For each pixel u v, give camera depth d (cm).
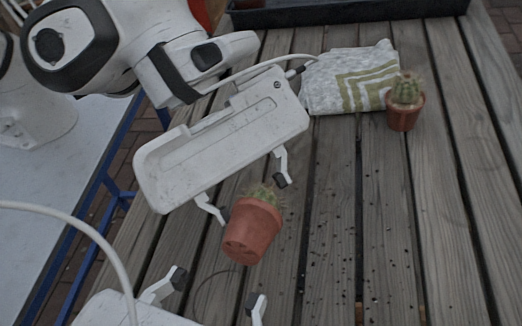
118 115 89.0
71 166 79.1
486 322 37.8
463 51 69.4
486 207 46.7
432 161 53.0
